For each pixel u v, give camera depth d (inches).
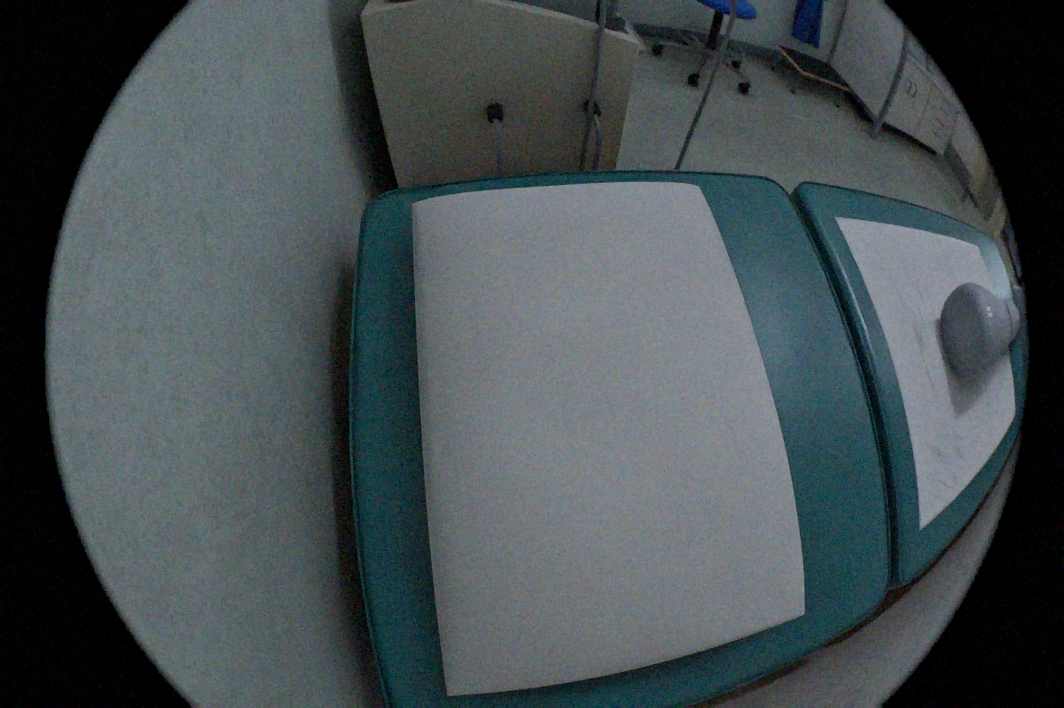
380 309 19.91
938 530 15.38
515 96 27.15
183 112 7.77
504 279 15.86
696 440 13.68
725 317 15.79
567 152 32.48
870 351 19.93
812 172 64.40
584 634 11.74
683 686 13.71
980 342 15.62
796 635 14.26
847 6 53.93
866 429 18.11
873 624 17.13
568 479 13.22
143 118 5.60
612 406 14.09
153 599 5.11
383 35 20.73
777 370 19.26
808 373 19.24
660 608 11.93
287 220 17.16
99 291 5.32
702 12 72.55
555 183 23.04
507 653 11.71
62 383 3.50
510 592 12.16
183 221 9.15
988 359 15.21
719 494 13.09
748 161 63.58
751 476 13.40
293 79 15.84
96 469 4.58
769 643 14.25
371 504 16.59
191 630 6.16
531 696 13.67
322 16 17.46
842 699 9.61
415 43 21.89
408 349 19.19
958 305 18.02
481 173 33.41
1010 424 17.56
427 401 15.18
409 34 21.15
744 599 12.21
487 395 14.31
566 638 11.72
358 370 18.82
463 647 12.01
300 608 13.19
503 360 14.69
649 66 73.61
